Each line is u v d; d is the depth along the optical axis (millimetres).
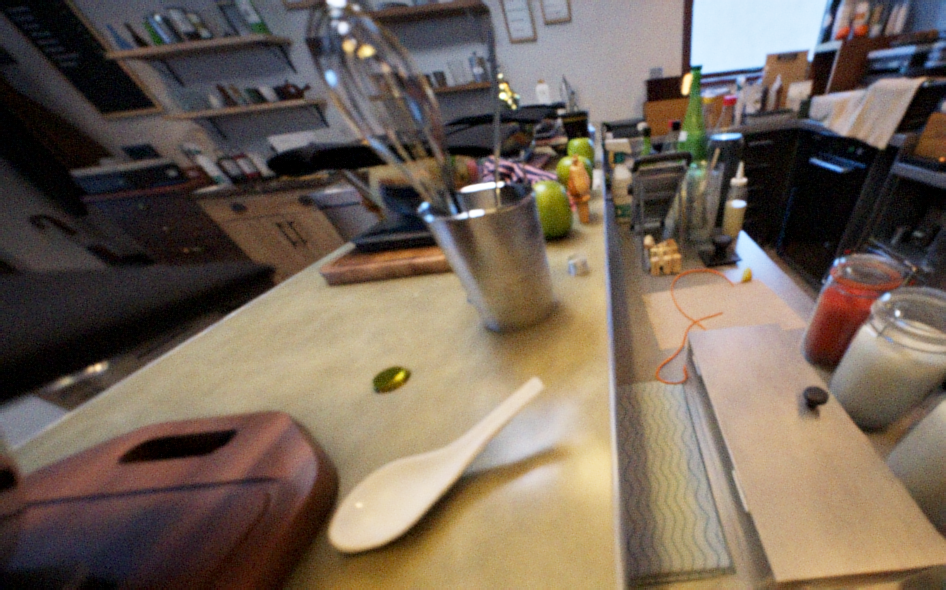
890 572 249
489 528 165
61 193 2091
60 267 2292
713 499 358
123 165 1938
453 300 363
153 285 114
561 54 1965
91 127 2057
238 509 165
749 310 636
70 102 1970
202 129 2101
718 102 1969
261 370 292
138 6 1726
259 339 336
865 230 1622
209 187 2084
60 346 84
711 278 752
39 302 101
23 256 2154
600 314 313
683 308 663
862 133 1552
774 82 2111
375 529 162
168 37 1712
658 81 1898
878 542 248
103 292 108
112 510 171
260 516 162
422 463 183
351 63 1932
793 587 268
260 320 369
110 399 279
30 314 92
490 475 189
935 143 1278
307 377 278
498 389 244
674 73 2062
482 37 1889
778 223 2497
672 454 397
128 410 265
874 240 1596
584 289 355
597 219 542
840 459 302
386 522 166
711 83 2100
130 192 1956
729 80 2096
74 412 270
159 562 148
